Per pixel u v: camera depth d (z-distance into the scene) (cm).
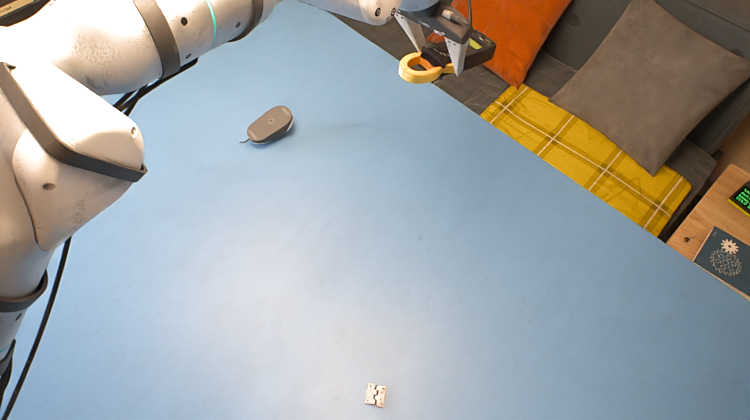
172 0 50.5
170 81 130.1
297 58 134.9
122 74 49.4
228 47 136.8
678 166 178.7
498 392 91.7
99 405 89.8
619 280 103.2
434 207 111.6
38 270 45.3
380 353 95.0
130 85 51.0
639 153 169.6
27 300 44.9
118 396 90.6
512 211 111.3
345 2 61.5
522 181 115.4
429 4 74.1
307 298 100.5
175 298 100.2
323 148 119.6
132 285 101.5
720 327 98.3
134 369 93.1
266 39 138.5
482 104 191.2
